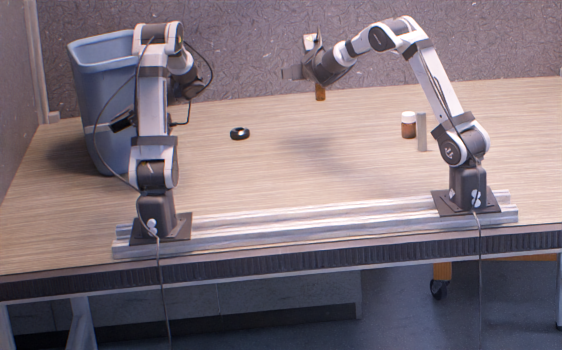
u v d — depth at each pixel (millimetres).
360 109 2979
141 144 2185
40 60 2888
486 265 3987
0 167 2521
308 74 2537
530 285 3859
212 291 3463
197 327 3598
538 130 2826
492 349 3510
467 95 3063
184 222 2308
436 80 2266
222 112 2993
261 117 2947
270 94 3094
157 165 2200
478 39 3110
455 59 3131
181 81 2394
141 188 2246
